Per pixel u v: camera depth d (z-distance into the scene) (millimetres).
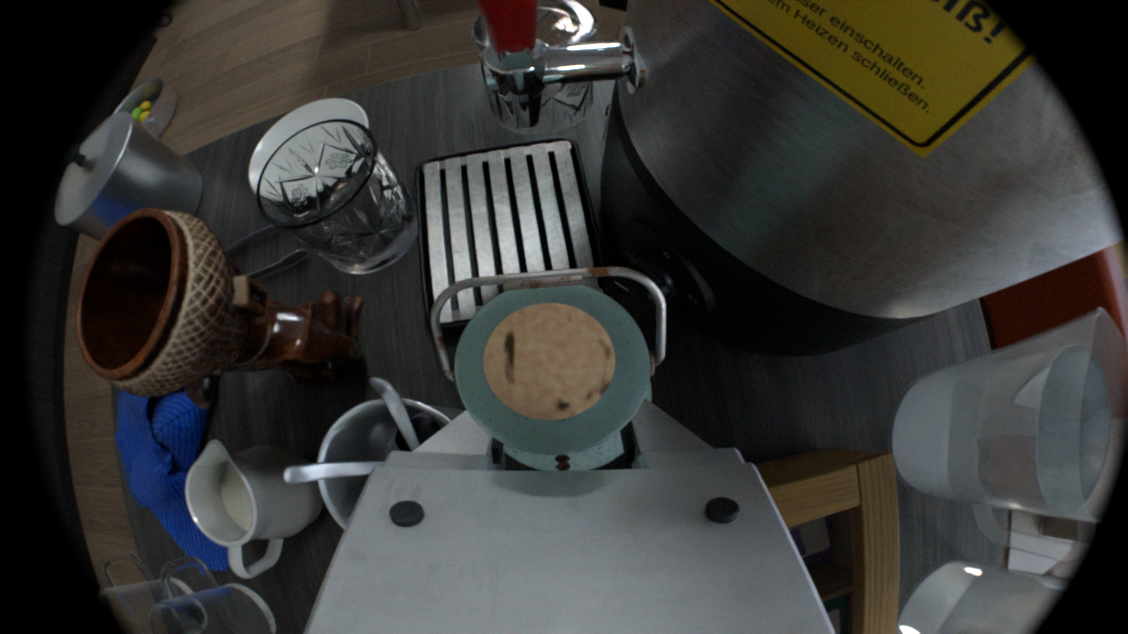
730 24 97
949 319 328
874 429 313
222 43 1305
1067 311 598
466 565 69
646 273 254
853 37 71
